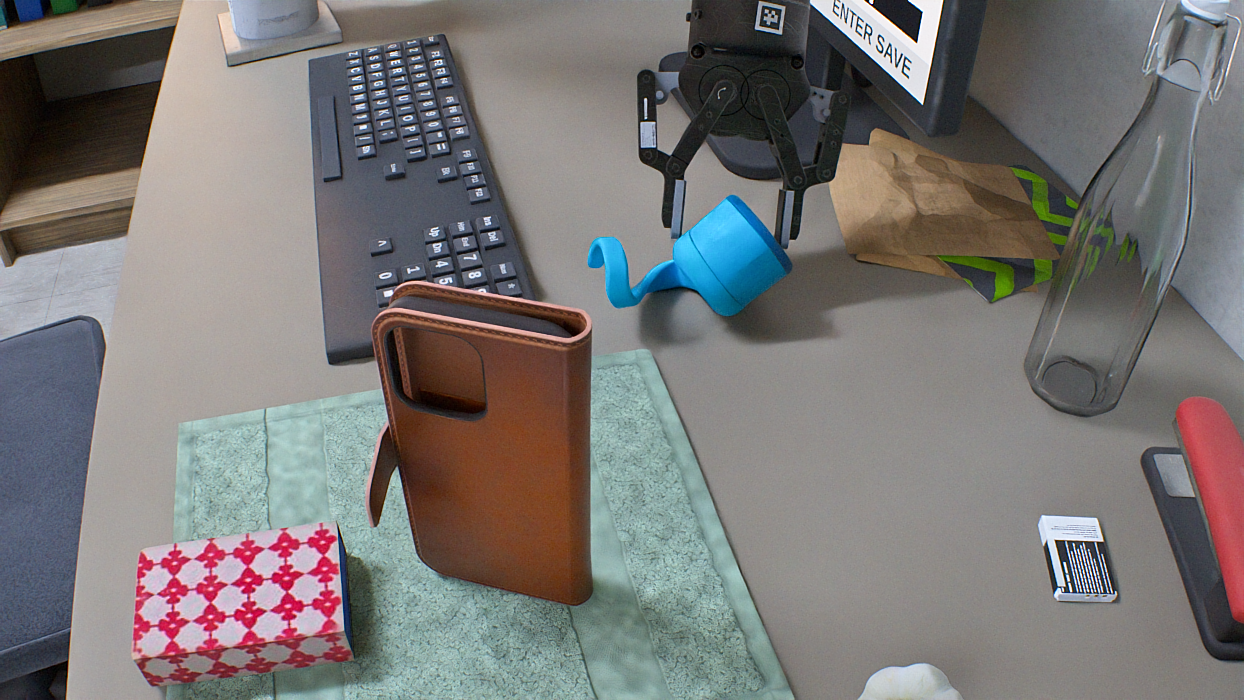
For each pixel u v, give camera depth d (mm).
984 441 561
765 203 744
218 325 623
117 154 2018
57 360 992
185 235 699
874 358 614
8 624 747
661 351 614
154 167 774
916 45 593
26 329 1730
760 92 599
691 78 605
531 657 446
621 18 1007
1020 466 547
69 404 939
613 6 1032
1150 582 482
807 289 666
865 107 844
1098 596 471
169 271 666
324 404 566
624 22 999
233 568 444
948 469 545
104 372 586
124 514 501
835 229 721
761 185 764
